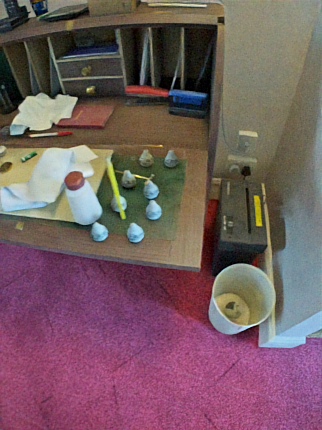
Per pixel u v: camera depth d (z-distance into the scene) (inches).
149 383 37.35
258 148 45.56
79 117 28.79
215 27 21.35
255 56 31.87
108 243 19.33
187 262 18.19
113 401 35.67
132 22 21.75
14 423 32.53
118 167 24.03
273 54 30.99
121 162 24.41
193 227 19.87
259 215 37.92
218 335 41.50
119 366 39.05
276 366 37.56
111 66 28.73
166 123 27.96
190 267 18.08
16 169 24.64
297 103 34.20
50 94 34.48
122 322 43.49
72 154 22.31
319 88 26.55
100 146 26.08
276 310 36.50
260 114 39.68
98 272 49.26
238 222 37.36
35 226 20.50
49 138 27.63
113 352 40.43
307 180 30.48
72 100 31.41
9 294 46.60
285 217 37.94
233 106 39.50
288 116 38.36
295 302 30.08
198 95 26.13
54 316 44.15
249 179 52.53
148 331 42.46
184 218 20.38
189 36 29.74
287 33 28.00
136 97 31.84
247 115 40.36
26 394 35.69
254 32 29.03
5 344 40.70
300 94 32.87
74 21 22.32
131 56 30.76
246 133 42.58
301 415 32.26
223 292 45.08
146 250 18.87
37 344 41.00
